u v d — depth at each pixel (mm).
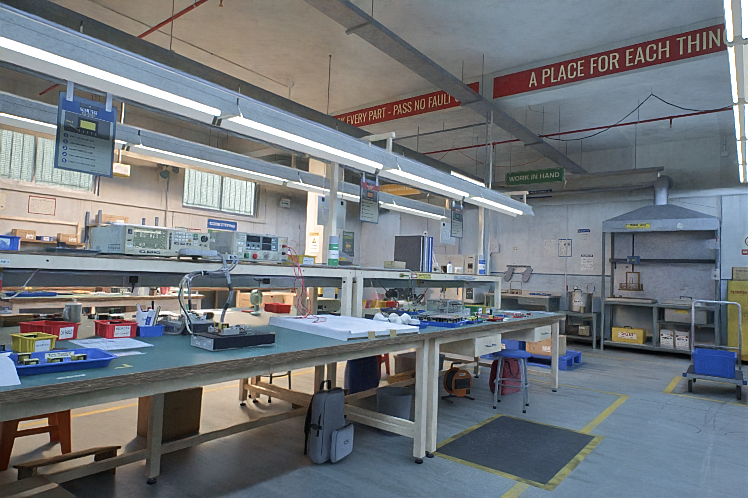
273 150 7936
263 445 2898
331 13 3426
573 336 7980
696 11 4058
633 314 7928
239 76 5806
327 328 2344
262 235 2671
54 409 1283
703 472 2744
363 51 5026
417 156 6379
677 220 7029
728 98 5896
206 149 2991
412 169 3165
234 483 2370
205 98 1957
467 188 3785
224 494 2251
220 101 2020
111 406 3569
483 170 9779
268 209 9463
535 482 2508
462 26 4448
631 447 3117
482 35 4599
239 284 2711
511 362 4472
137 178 7442
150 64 1839
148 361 1567
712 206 7355
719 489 2522
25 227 6292
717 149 7362
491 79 5414
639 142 7869
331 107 6772
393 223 11109
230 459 2666
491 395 4357
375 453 2839
